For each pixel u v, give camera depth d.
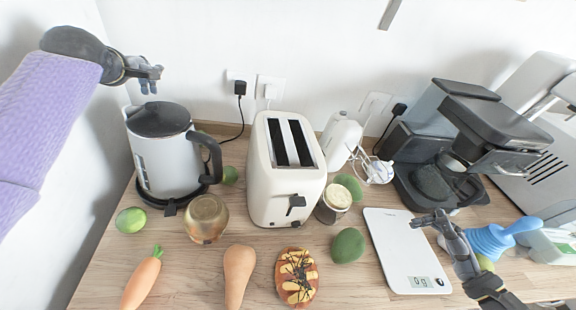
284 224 0.512
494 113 0.515
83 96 0.267
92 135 0.450
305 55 0.581
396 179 0.706
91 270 0.399
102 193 0.499
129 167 0.618
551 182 0.686
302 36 0.545
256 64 0.587
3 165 0.191
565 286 0.581
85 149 0.432
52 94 0.233
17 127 0.206
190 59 0.561
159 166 0.424
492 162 0.487
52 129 0.230
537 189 0.716
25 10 0.295
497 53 0.628
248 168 0.548
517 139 0.447
